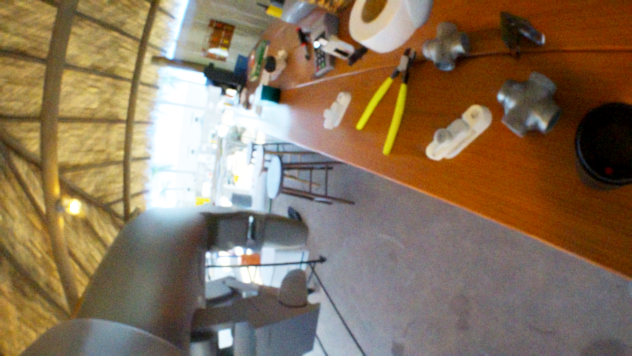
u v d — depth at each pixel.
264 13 3.600
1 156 1.164
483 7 0.214
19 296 0.931
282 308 0.086
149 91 3.483
